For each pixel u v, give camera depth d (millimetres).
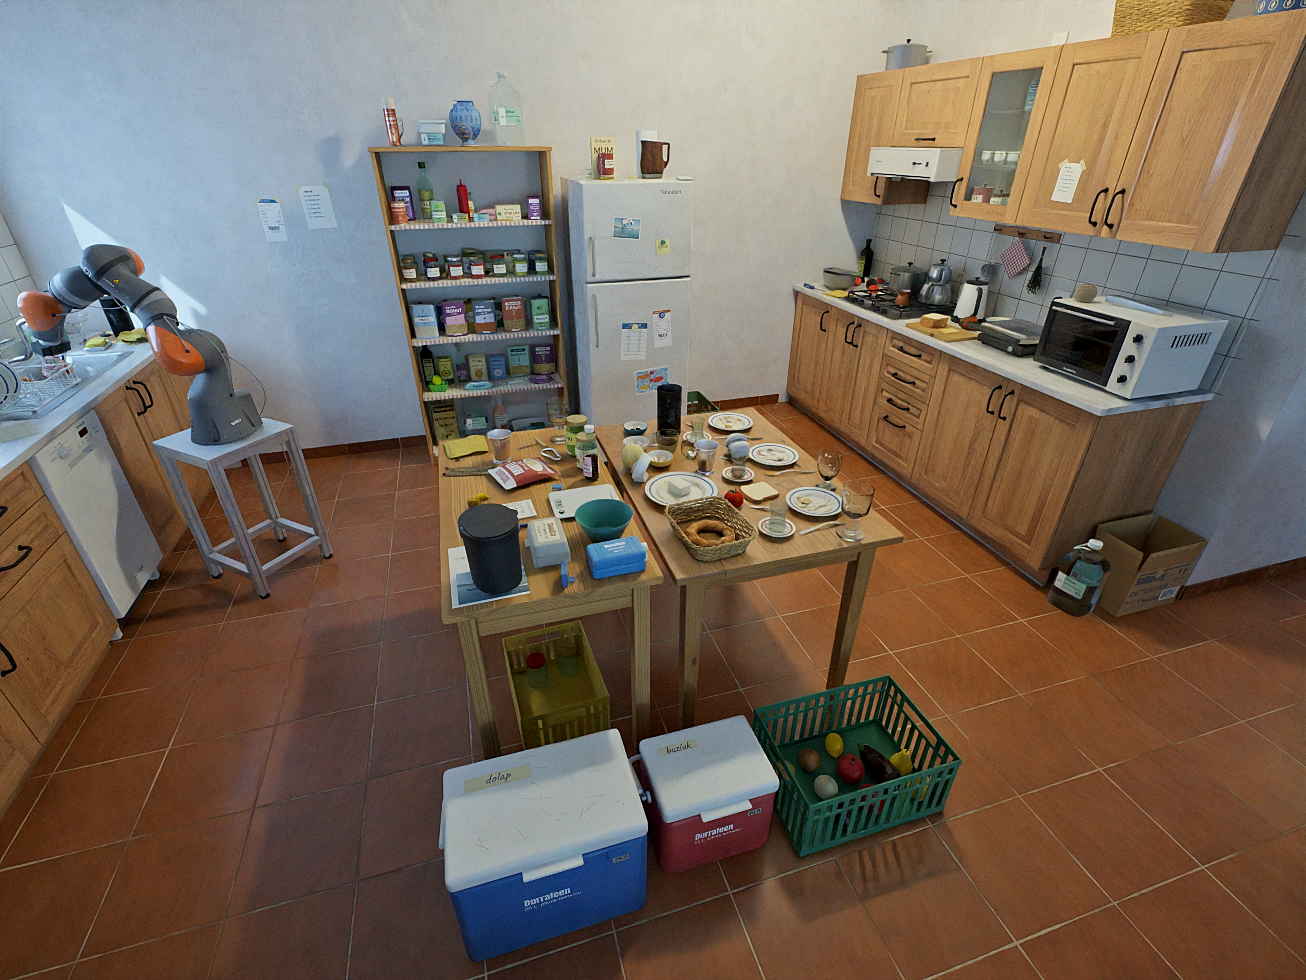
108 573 2437
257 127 3157
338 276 3579
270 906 1676
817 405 4393
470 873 1395
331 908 1672
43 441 2171
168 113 3033
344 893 1705
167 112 3030
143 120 3019
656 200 3201
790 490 2158
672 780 1684
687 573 1746
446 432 3971
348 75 3163
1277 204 2173
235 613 2712
